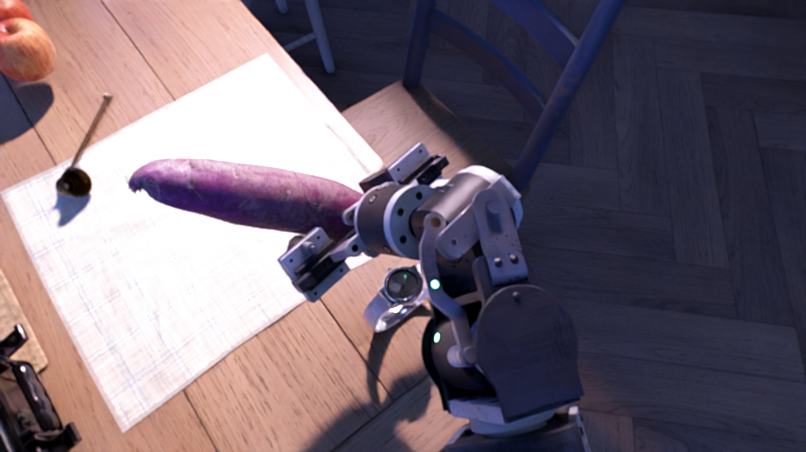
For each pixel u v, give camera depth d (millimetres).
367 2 1956
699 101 1742
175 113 789
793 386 1340
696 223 1544
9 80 819
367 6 1947
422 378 618
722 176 1614
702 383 1343
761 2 1941
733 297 1444
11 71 744
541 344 311
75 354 631
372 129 1139
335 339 637
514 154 1654
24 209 717
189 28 867
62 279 672
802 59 1818
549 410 311
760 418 1306
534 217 1555
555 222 1548
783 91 1758
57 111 792
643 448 1277
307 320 648
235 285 667
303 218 485
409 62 1130
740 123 1702
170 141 766
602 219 1551
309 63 1826
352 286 667
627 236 1526
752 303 1436
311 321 647
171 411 602
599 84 1777
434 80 1789
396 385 613
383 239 402
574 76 831
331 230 505
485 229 320
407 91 1185
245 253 687
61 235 700
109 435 591
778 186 1597
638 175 1618
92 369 622
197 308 654
